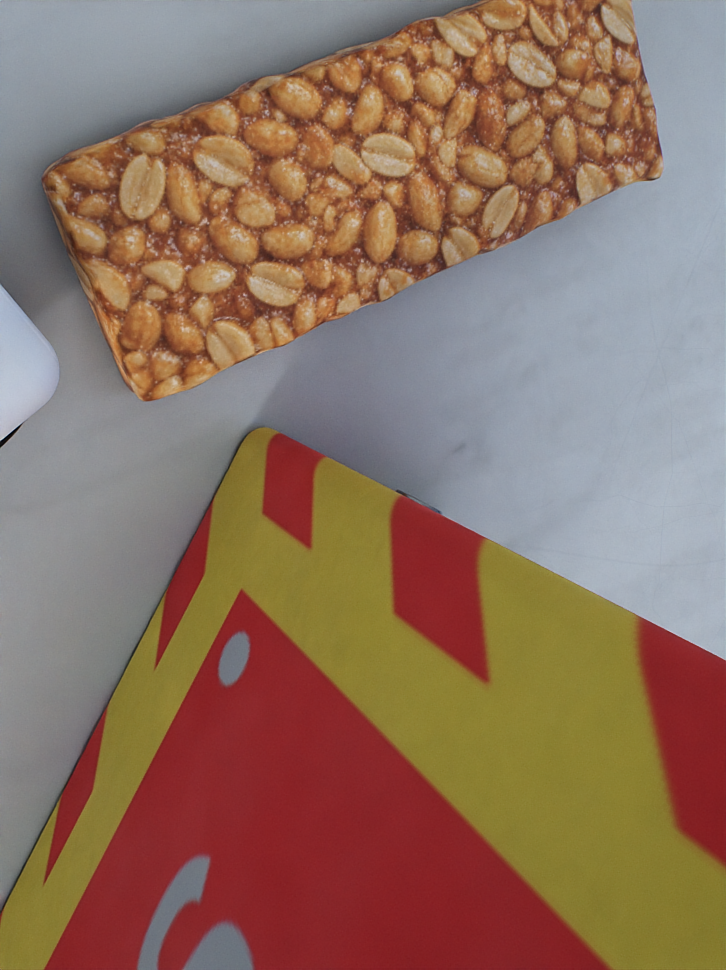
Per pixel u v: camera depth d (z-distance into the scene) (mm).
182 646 156
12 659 167
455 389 189
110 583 170
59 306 157
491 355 191
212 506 171
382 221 160
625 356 204
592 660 84
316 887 102
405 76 156
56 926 151
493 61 161
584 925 74
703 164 201
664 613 224
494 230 168
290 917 104
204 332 152
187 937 119
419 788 96
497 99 163
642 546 217
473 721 93
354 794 104
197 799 131
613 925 72
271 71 162
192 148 146
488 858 85
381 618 113
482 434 194
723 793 69
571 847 78
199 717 141
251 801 120
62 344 159
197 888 122
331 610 123
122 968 129
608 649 83
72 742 174
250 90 149
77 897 149
